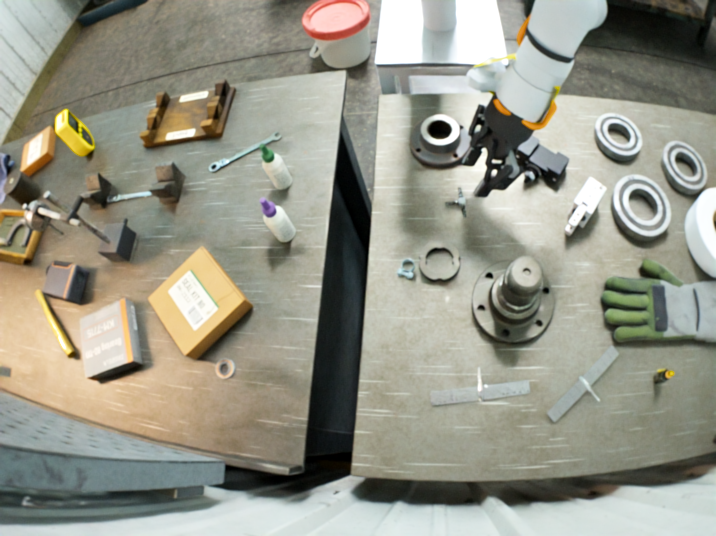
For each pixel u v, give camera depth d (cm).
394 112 83.8
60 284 75.9
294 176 77.8
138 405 67.4
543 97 48.7
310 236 72.4
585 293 62.8
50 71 289.4
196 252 71.9
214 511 43.6
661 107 71.7
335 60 205.5
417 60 94.8
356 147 188.6
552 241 67.3
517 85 49.2
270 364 65.6
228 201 78.9
